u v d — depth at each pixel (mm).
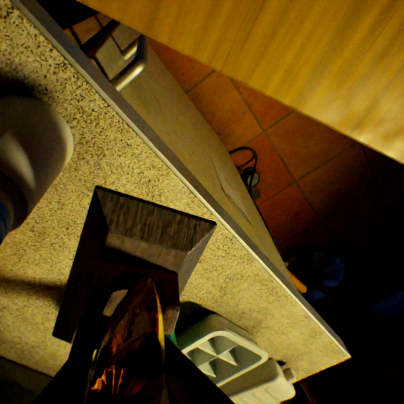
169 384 117
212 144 810
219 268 328
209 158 614
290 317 406
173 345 127
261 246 533
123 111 217
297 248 1672
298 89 202
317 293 1871
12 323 334
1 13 172
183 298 350
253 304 376
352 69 199
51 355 381
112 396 109
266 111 1175
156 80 615
